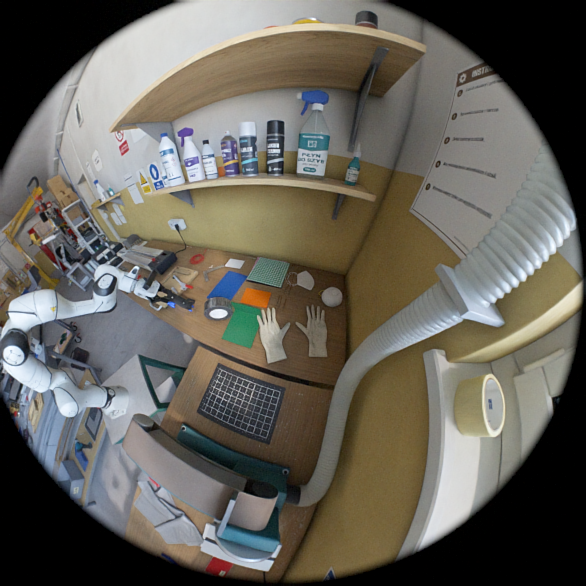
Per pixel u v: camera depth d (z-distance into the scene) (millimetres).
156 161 517
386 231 422
